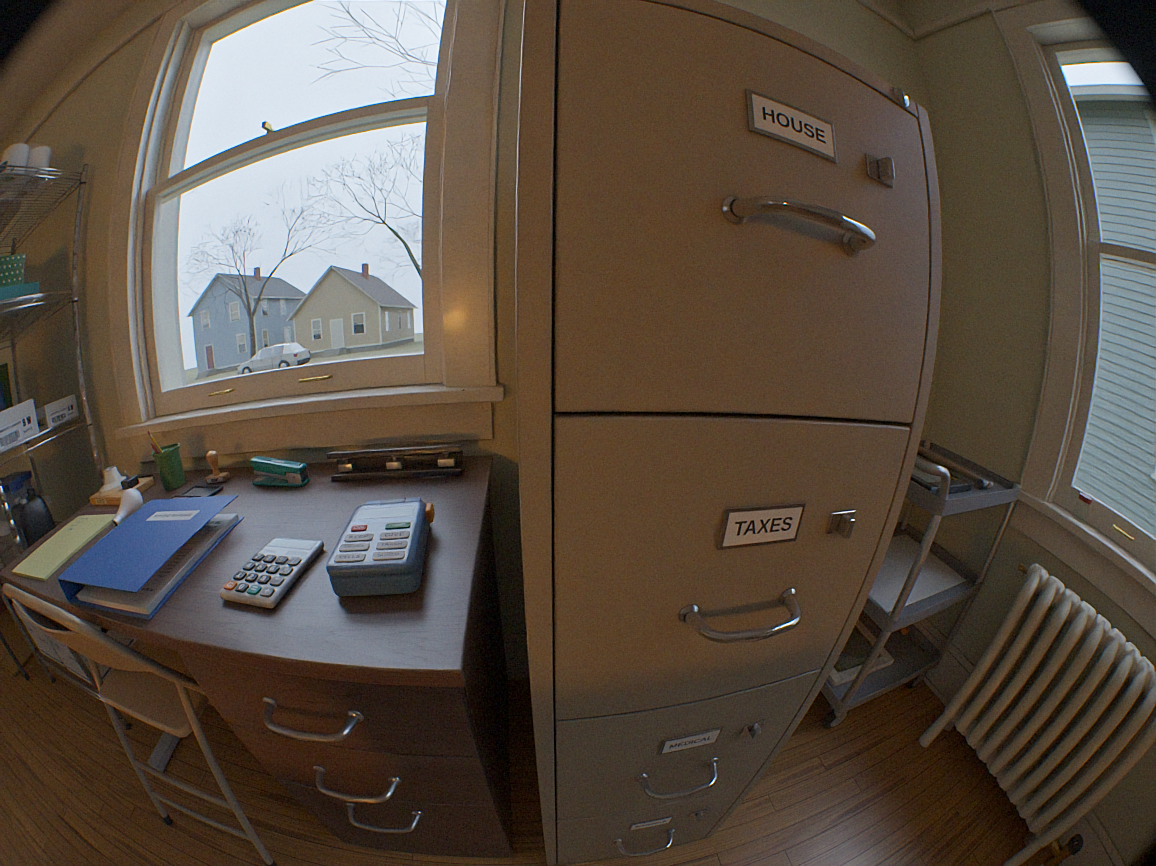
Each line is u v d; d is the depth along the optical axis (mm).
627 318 235
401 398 789
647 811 519
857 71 157
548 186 199
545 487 272
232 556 461
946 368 929
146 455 764
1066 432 478
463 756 425
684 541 303
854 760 769
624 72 169
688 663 361
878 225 217
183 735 413
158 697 449
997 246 586
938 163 668
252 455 841
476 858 630
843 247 223
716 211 212
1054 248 370
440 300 787
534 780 847
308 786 458
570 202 204
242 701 364
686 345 245
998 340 687
